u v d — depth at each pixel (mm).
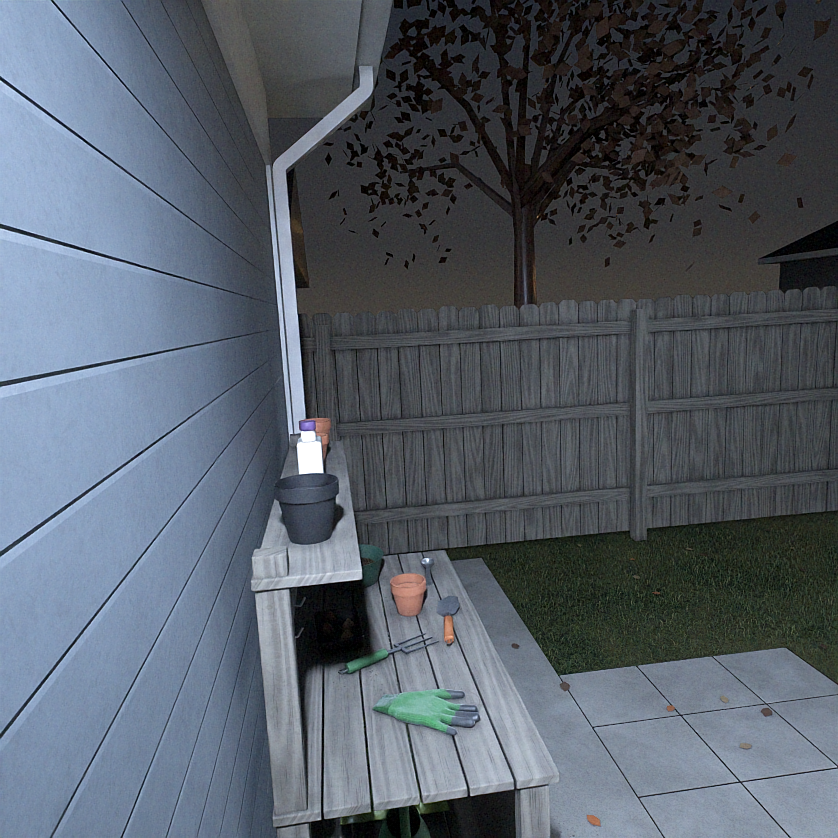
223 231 1409
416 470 4616
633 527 4833
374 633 1849
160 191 868
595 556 4566
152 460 735
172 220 926
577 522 4863
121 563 609
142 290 746
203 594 949
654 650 3298
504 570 4397
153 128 858
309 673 1659
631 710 2822
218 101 1489
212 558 1032
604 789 2375
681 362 4787
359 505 4592
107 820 538
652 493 4874
